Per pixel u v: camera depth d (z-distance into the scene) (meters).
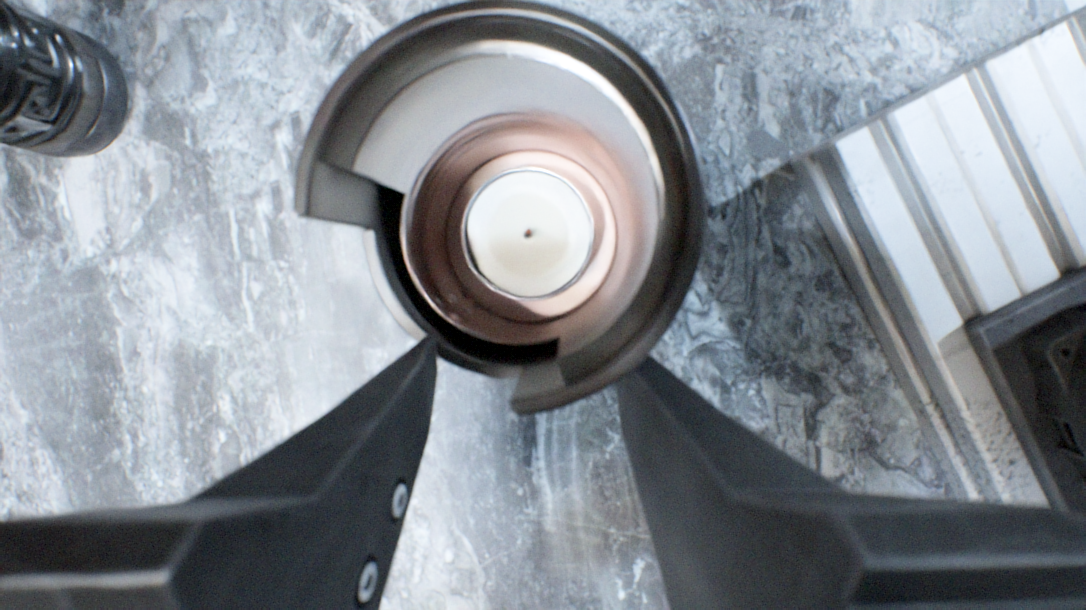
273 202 0.193
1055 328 0.149
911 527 0.050
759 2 0.184
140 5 0.190
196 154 0.193
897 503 0.056
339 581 0.079
